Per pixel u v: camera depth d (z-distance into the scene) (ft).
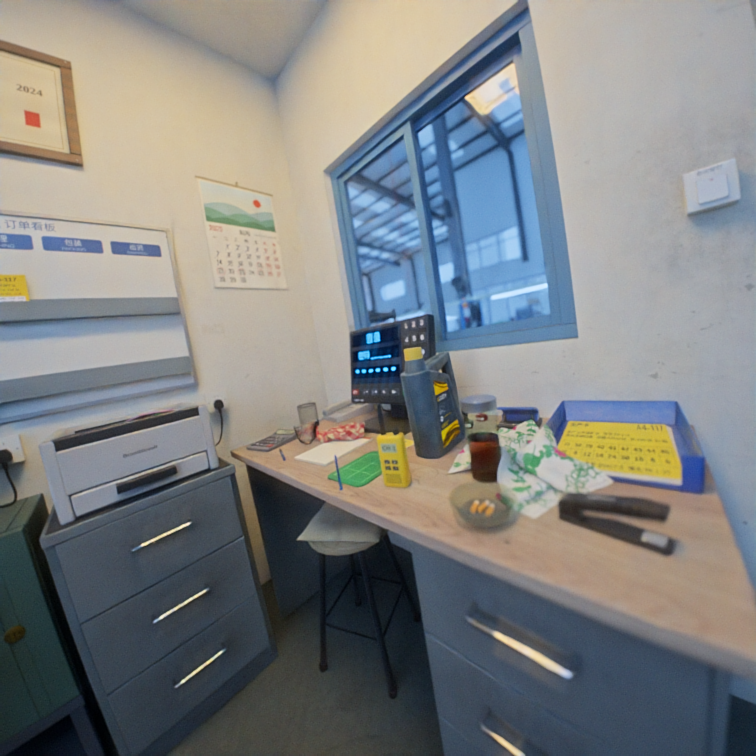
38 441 2.897
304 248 5.374
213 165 4.344
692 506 1.326
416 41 3.192
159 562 2.543
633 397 2.445
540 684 1.255
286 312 5.138
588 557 1.162
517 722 1.376
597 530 1.279
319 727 2.569
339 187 4.705
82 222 3.203
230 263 4.462
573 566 1.133
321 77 4.334
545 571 1.135
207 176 4.276
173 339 3.842
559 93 2.403
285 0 3.875
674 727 0.911
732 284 1.927
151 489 2.625
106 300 3.259
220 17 3.930
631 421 2.398
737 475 2.060
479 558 1.291
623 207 2.269
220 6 3.786
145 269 3.646
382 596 3.978
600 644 1.051
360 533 2.778
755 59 1.628
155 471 2.590
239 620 2.995
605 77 2.173
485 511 1.530
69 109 3.089
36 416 2.862
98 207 3.343
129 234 3.532
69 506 2.197
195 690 2.642
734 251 1.891
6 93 2.727
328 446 3.102
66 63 3.054
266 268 4.890
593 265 2.483
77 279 3.162
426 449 2.410
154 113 3.784
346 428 3.445
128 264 3.517
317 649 3.347
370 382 3.731
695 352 2.126
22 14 2.790
